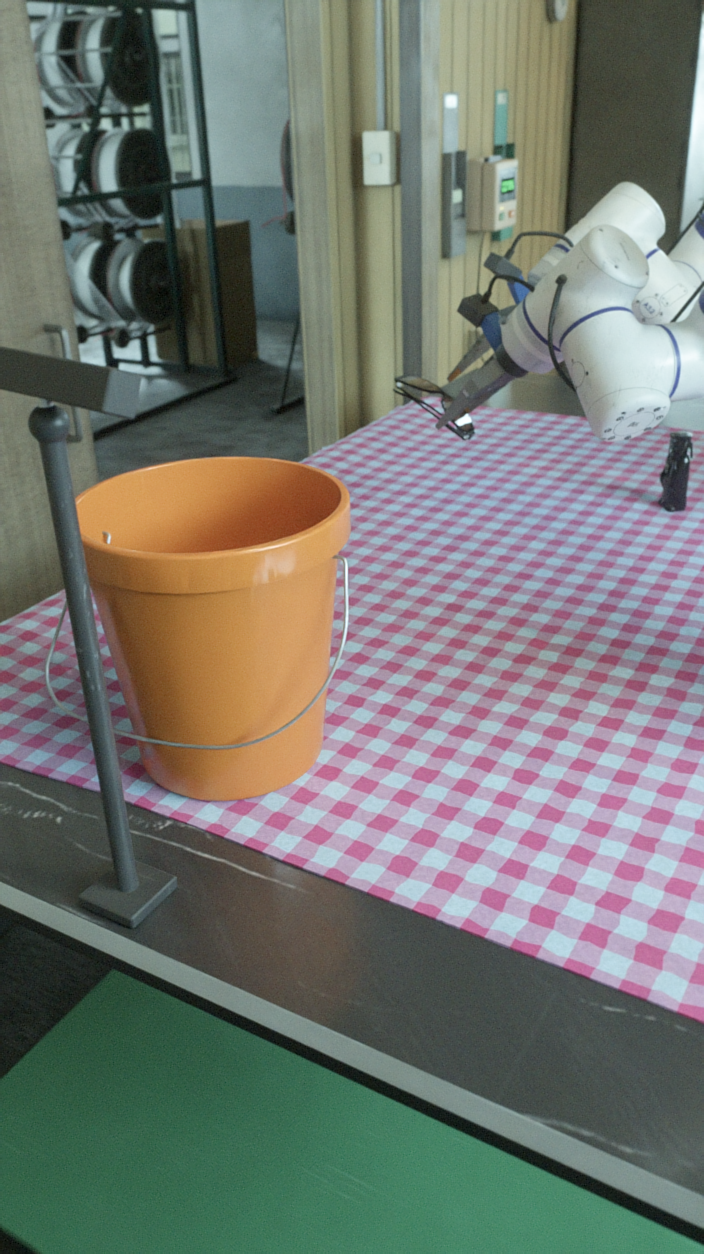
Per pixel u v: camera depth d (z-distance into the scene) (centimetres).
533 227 387.5
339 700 116.6
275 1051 151.9
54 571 197.6
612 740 107.6
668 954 81.0
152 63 535.8
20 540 188.5
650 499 169.1
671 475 161.3
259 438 502.2
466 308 146.3
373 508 170.0
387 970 80.9
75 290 590.4
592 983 79.0
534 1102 70.0
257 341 651.7
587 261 128.7
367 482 181.3
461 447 197.1
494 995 78.3
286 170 493.2
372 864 91.7
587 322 129.7
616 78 384.4
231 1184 133.6
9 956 202.1
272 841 95.0
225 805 100.1
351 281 281.3
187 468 106.6
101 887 88.9
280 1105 143.8
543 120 375.2
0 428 179.3
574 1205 129.4
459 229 325.2
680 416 211.1
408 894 88.1
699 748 105.7
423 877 89.9
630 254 130.5
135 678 94.9
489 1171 133.9
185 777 99.1
